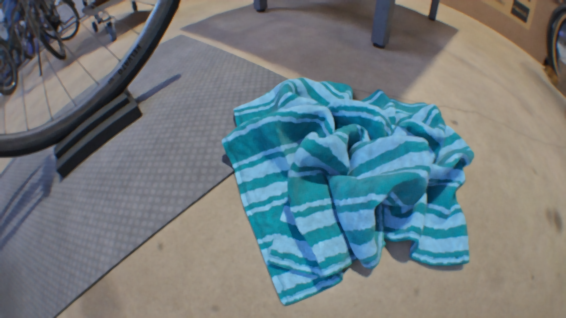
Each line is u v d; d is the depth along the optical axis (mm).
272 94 371
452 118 367
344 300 199
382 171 233
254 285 214
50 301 153
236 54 530
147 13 1129
